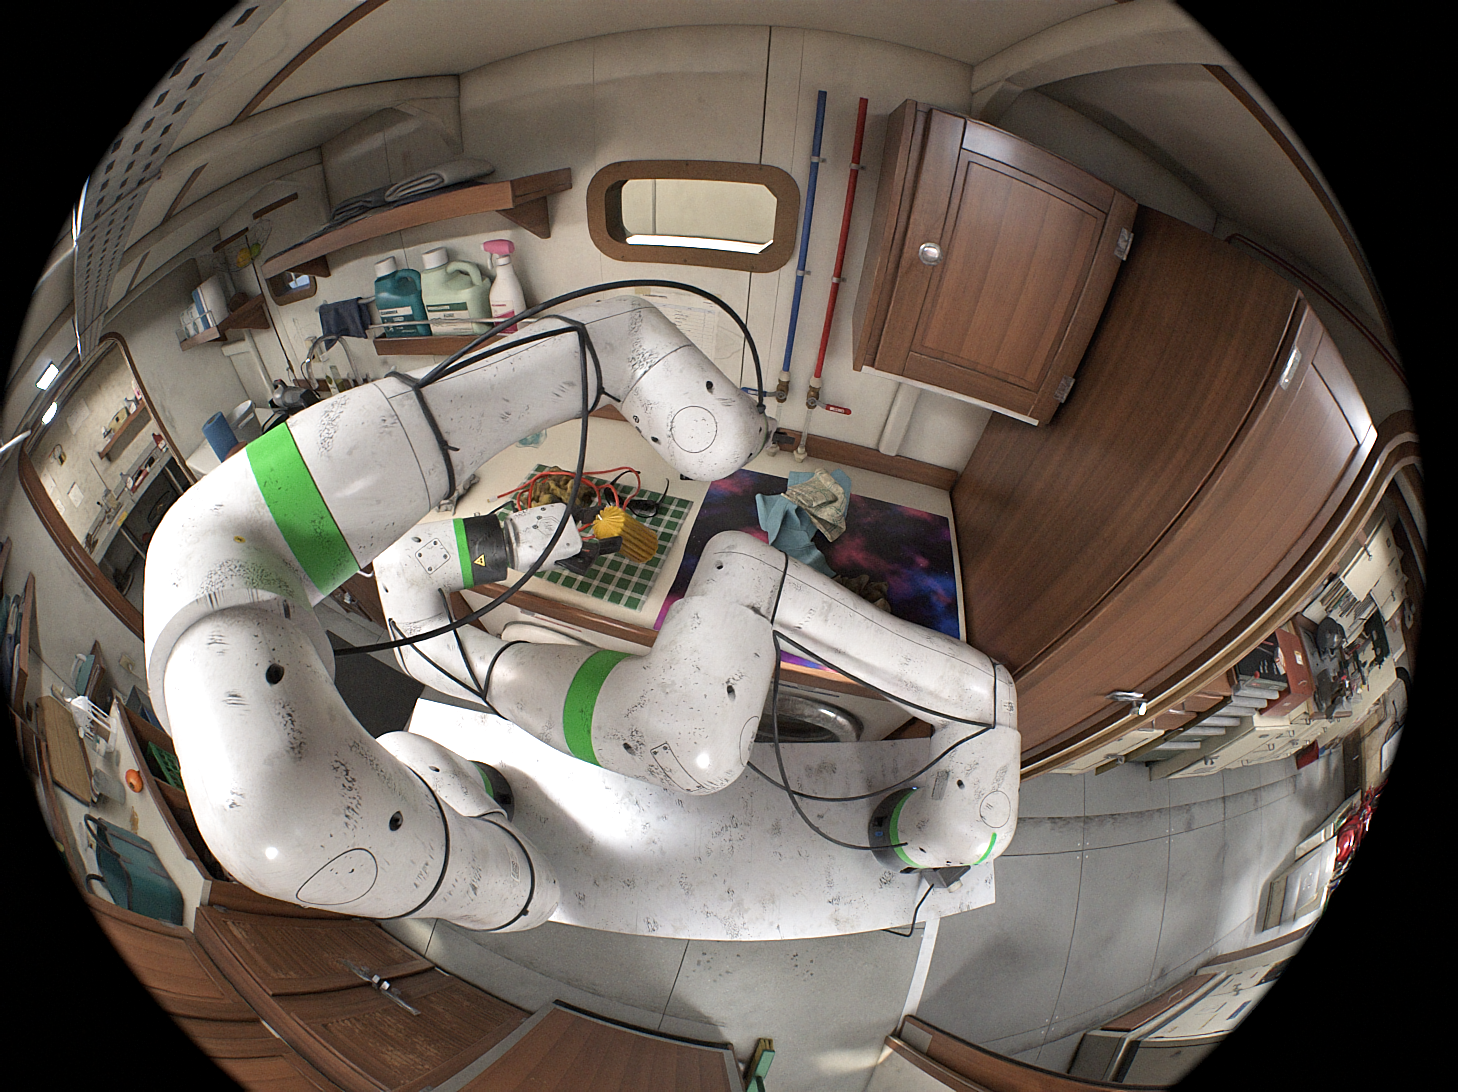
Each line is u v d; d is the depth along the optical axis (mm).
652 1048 659
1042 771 951
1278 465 190
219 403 1470
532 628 1092
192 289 953
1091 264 401
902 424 997
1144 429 386
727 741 352
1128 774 1307
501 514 1009
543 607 845
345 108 330
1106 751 1086
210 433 935
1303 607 717
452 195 604
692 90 555
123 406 1296
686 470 421
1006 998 766
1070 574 537
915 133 379
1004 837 376
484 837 266
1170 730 902
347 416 214
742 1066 728
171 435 1153
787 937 489
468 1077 279
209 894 292
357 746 132
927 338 603
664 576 920
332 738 118
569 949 1013
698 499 1064
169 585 100
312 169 631
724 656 389
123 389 1236
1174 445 326
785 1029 833
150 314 713
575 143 675
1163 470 348
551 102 593
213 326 897
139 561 1732
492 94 567
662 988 945
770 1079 681
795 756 686
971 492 998
